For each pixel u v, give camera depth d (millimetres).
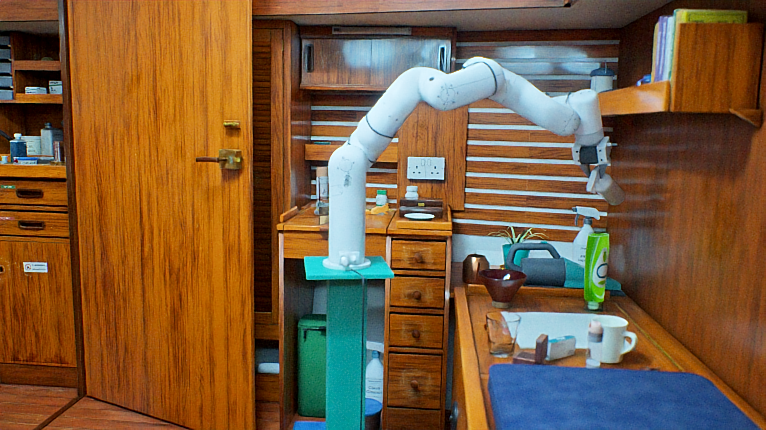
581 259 2299
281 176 2340
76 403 2421
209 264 2093
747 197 1315
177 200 2124
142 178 2187
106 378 2408
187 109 2054
